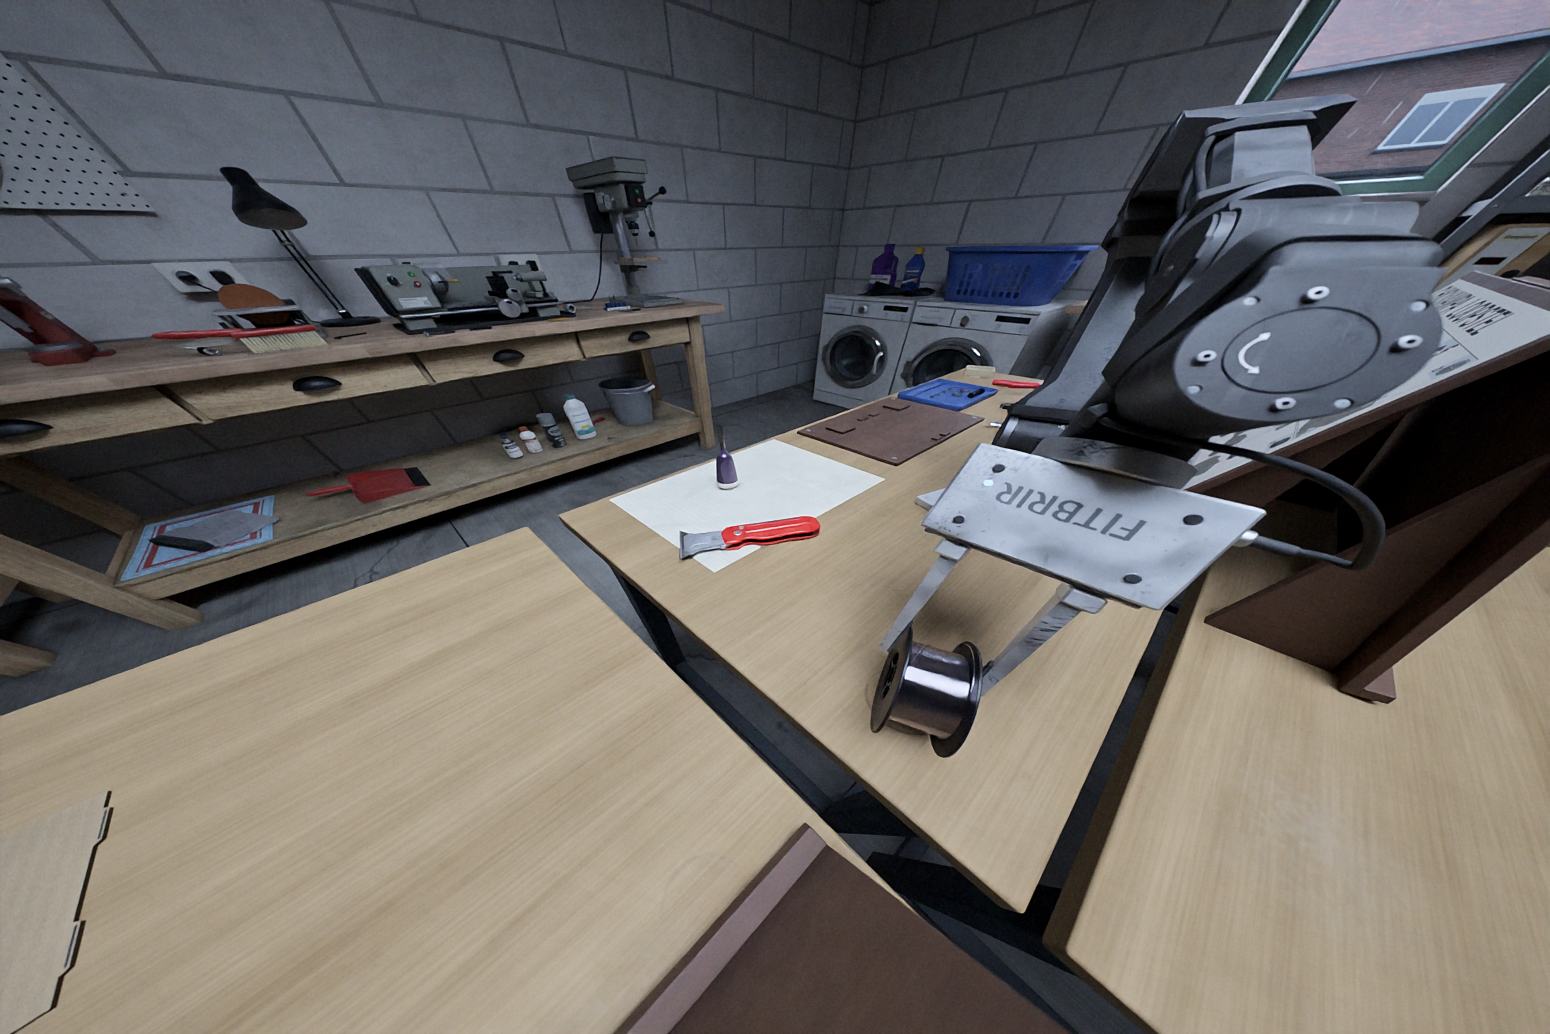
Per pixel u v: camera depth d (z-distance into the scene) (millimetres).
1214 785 258
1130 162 1642
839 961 150
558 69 1377
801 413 2727
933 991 119
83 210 1010
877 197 2334
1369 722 290
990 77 1761
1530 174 1009
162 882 225
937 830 240
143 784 267
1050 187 1838
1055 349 2193
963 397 891
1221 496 374
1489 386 314
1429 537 247
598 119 1520
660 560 449
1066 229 1885
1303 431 321
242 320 1276
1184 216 202
